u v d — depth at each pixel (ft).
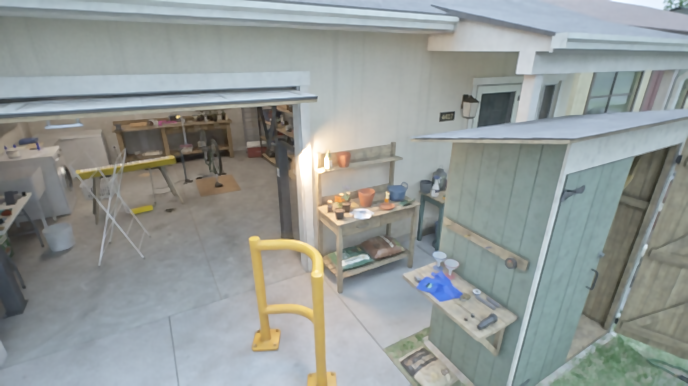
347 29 10.384
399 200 12.891
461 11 10.683
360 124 12.460
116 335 10.432
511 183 6.878
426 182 14.899
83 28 7.859
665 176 8.673
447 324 9.442
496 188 7.210
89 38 7.969
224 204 19.392
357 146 12.714
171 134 26.932
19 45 7.435
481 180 7.517
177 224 17.116
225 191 21.151
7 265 11.014
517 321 7.394
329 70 11.175
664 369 9.448
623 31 11.809
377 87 12.298
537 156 6.306
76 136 22.267
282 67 10.391
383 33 11.704
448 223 8.564
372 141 12.980
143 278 13.047
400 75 12.619
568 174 6.065
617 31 11.425
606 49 9.933
